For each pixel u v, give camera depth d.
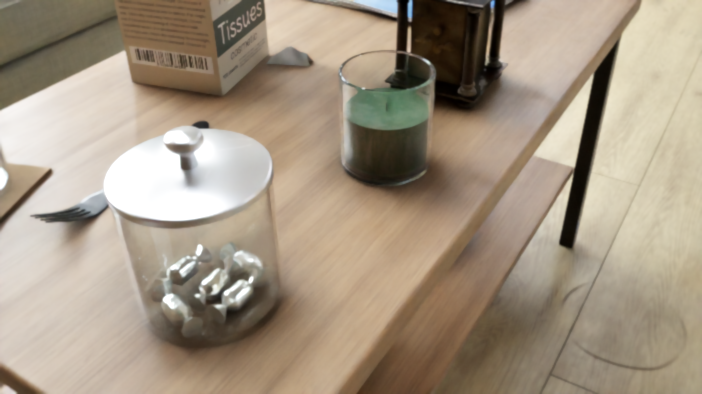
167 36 0.701
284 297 0.473
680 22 2.040
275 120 0.676
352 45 0.822
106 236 0.532
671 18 2.067
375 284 0.482
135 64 0.737
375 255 0.508
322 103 0.703
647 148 1.463
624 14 0.891
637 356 0.997
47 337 0.446
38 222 0.548
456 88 0.694
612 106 1.618
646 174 1.382
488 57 0.728
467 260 0.931
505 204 1.033
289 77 0.754
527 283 1.129
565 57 0.784
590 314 1.069
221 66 0.705
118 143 0.646
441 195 0.568
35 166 0.609
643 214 1.275
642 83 1.714
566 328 1.046
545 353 1.007
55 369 0.424
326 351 0.433
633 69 1.780
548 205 1.029
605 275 1.141
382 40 0.833
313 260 0.504
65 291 0.482
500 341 1.028
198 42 0.692
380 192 0.573
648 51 1.871
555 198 1.051
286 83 0.742
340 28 0.867
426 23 0.677
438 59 0.691
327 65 0.778
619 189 1.342
